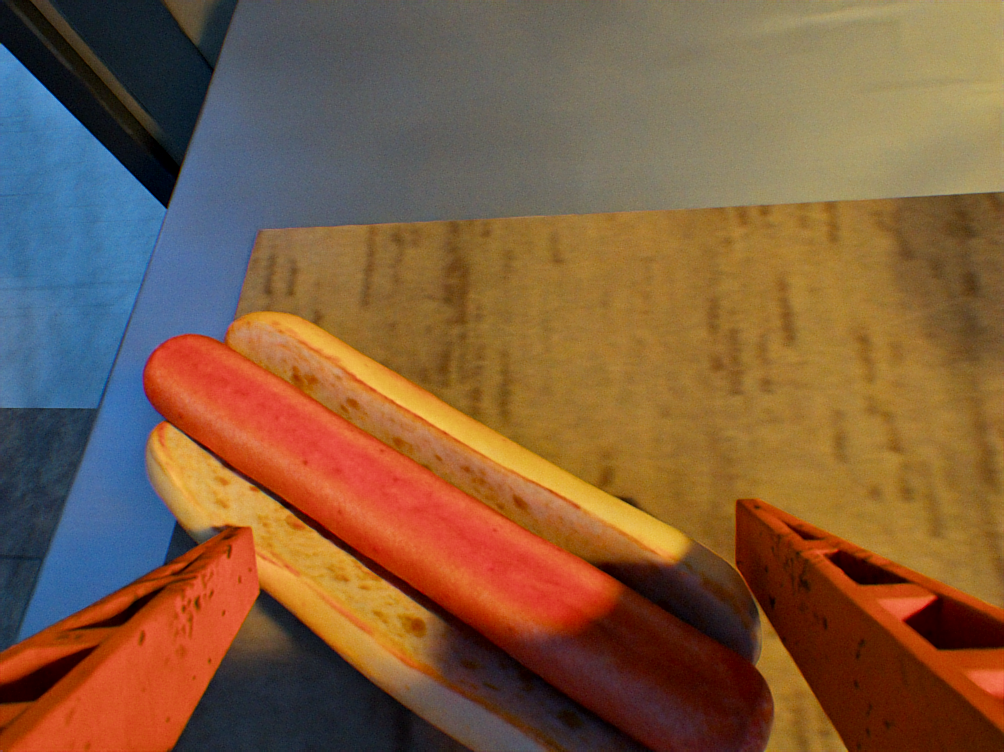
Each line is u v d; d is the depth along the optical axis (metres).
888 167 0.177
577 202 0.190
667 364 0.163
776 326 0.162
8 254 1.538
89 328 1.407
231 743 0.146
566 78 0.210
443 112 0.214
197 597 0.102
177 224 0.215
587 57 0.212
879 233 0.167
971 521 0.137
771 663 0.134
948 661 0.071
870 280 0.162
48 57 0.413
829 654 0.091
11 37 0.403
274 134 0.224
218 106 0.234
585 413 0.162
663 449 0.155
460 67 0.220
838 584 0.089
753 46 0.201
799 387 0.155
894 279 0.161
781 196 0.179
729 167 0.186
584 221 0.184
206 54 0.416
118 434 0.187
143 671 0.087
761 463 0.150
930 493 0.141
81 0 0.388
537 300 0.177
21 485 1.281
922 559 0.136
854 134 0.182
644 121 0.197
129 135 0.467
